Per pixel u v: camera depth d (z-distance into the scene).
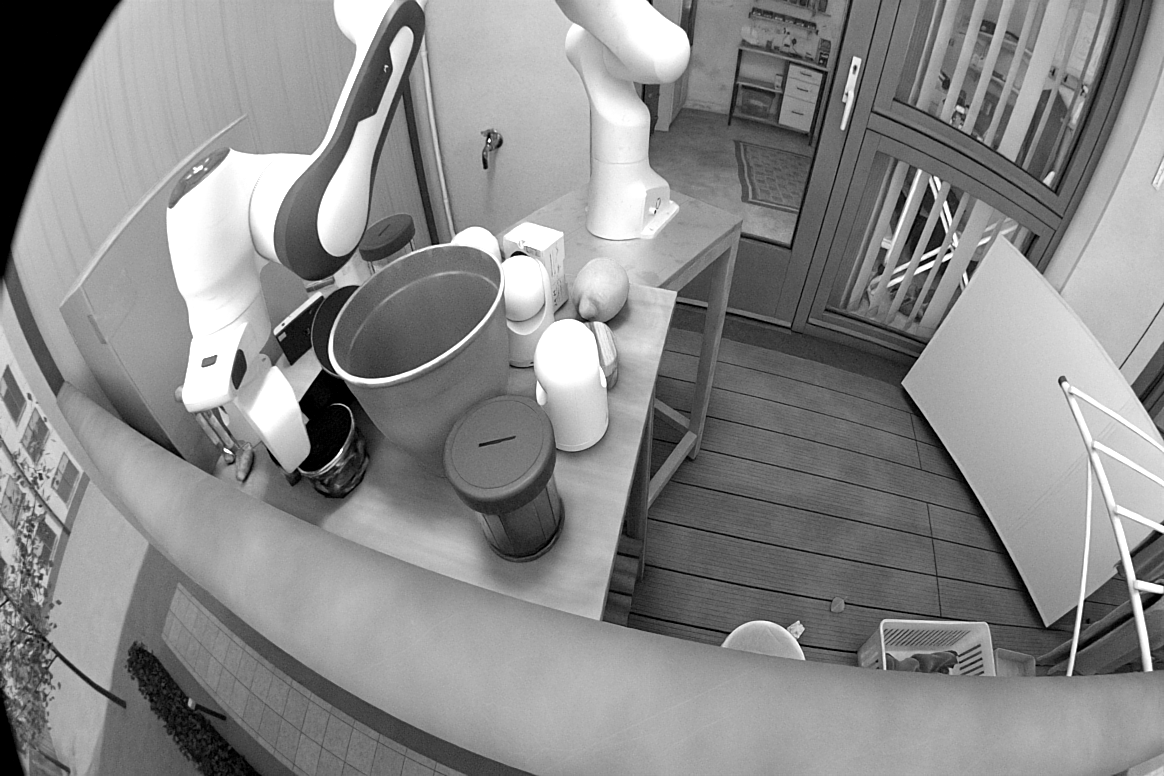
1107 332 1.290
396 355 0.409
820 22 2.957
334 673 0.121
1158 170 0.661
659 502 1.453
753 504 1.487
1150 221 0.831
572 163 1.371
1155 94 0.463
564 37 1.004
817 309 1.879
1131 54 0.475
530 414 0.345
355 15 0.184
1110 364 0.941
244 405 0.267
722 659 0.143
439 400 0.323
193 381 0.202
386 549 0.384
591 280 0.519
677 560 1.358
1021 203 1.205
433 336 0.437
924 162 1.249
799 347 1.935
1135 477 0.901
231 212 0.179
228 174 0.159
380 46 0.206
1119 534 0.334
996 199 1.244
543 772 0.121
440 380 0.309
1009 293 1.255
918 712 0.134
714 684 0.135
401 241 0.497
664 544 1.380
